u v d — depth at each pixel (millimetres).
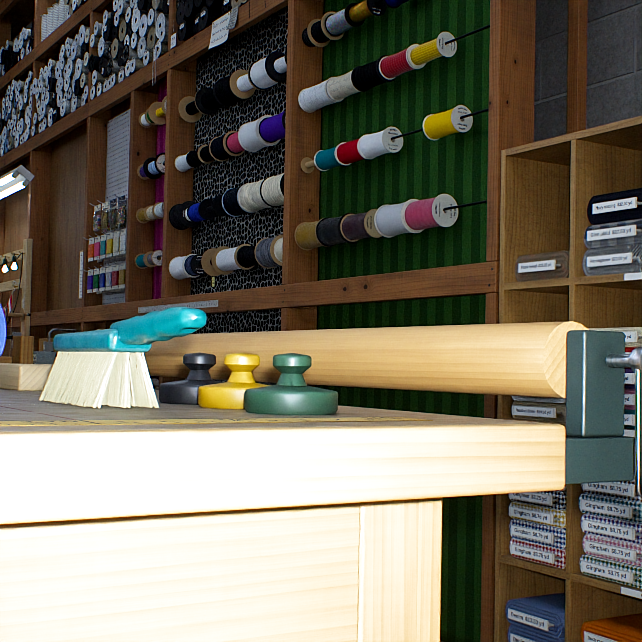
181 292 4909
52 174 6948
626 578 2266
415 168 3416
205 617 628
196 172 4923
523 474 687
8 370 1220
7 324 6717
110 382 827
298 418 704
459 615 3137
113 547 599
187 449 562
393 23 3560
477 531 3080
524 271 2587
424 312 3344
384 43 3601
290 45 3909
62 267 6680
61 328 6649
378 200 3594
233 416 721
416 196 3406
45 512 521
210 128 4810
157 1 5065
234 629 638
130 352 823
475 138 3159
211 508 569
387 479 630
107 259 5728
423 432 645
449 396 3218
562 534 2463
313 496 602
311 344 1082
